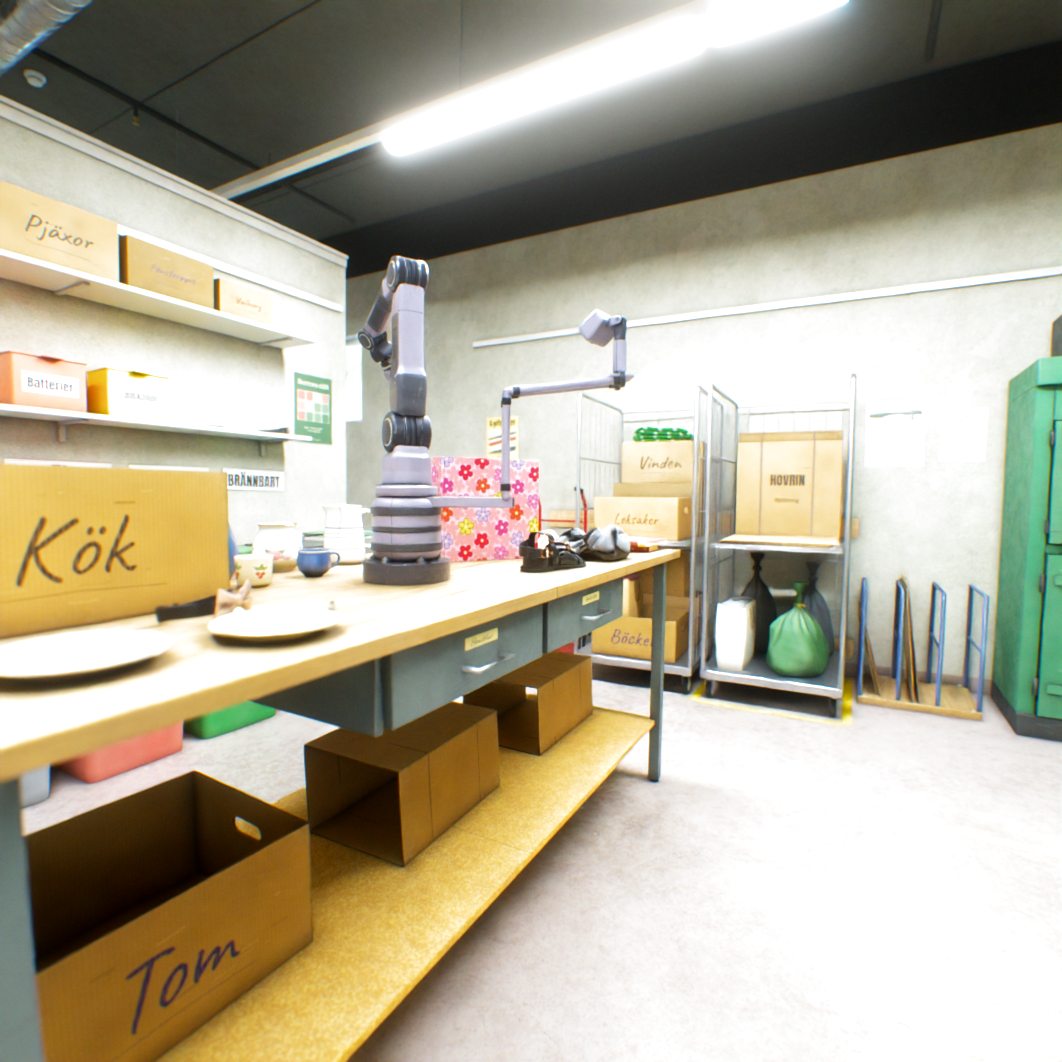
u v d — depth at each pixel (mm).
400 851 1391
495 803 1628
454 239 4837
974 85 3149
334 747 1446
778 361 3703
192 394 3018
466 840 1449
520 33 3019
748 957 1387
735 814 2031
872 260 3429
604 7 2847
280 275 3450
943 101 3221
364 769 1649
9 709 536
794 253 3629
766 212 3693
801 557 3698
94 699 567
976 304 3200
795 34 2993
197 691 603
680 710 3035
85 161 2546
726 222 3812
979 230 3175
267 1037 903
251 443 3332
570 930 1476
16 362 2191
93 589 884
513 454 4661
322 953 1076
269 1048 884
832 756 2488
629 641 3406
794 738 2678
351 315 5422
